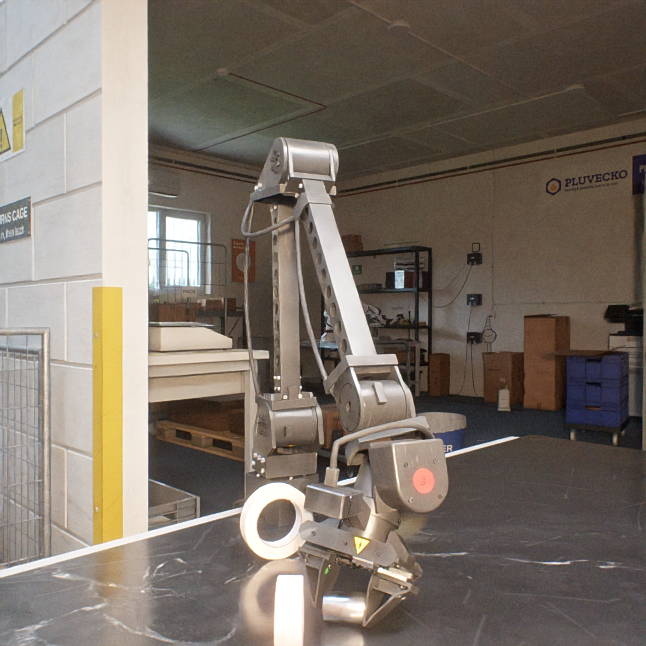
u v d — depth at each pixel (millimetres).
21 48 1880
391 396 694
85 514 1593
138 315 1585
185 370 2117
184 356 2087
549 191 7383
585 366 5049
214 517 995
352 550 625
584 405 5056
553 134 7244
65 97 1662
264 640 612
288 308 966
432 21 4485
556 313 7347
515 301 7713
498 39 4773
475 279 8106
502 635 622
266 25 4554
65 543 1682
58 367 1705
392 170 9042
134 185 1573
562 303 7274
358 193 9441
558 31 4637
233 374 2365
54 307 1721
